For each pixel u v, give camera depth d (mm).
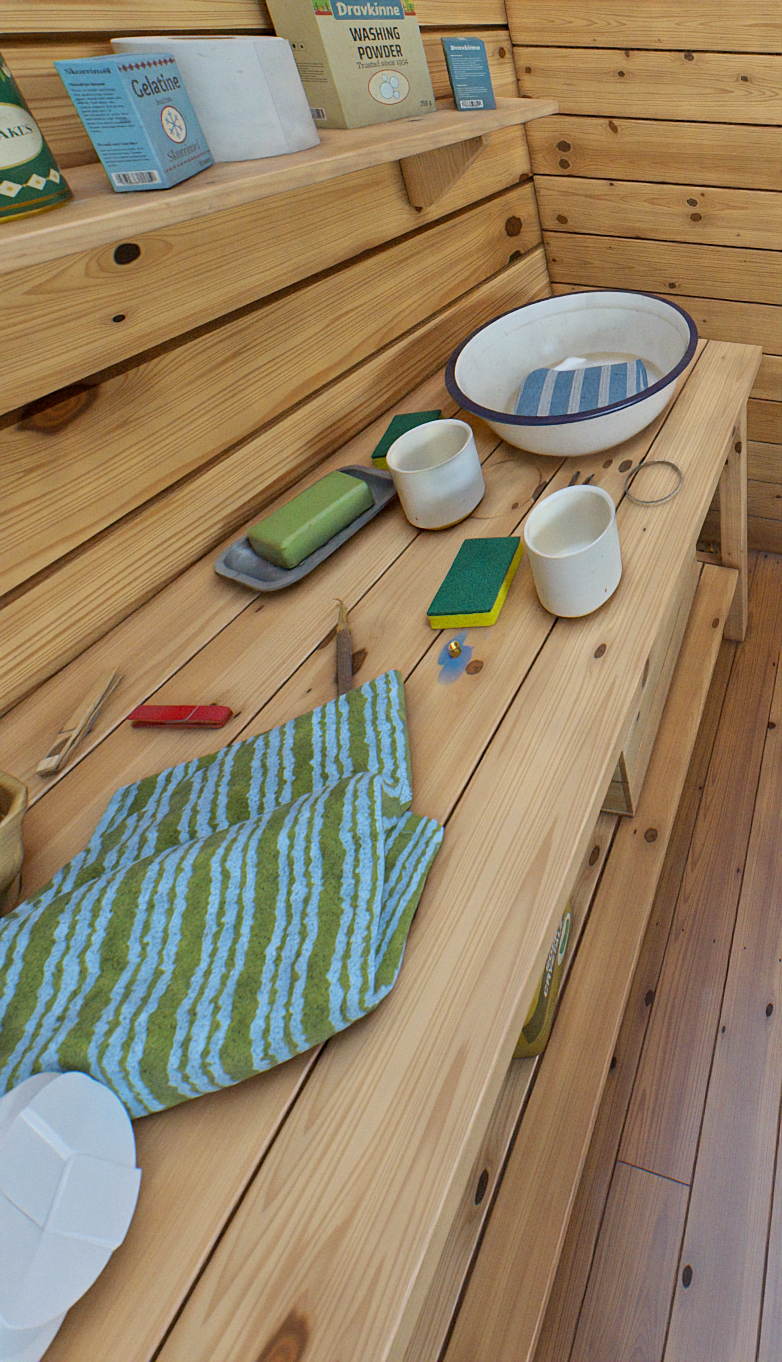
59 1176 250
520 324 851
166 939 314
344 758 412
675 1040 730
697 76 956
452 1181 275
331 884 338
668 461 708
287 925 325
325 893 335
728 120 977
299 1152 280
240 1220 264
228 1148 280
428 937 345
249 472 619
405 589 551
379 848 352
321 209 674
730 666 1149
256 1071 291
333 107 613
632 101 994
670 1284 590
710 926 821
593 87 996
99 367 488
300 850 342
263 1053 290
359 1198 269
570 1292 585
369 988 310
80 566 487
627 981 627
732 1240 611
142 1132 284
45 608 468
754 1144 664
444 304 888
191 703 458
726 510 1044
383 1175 275
